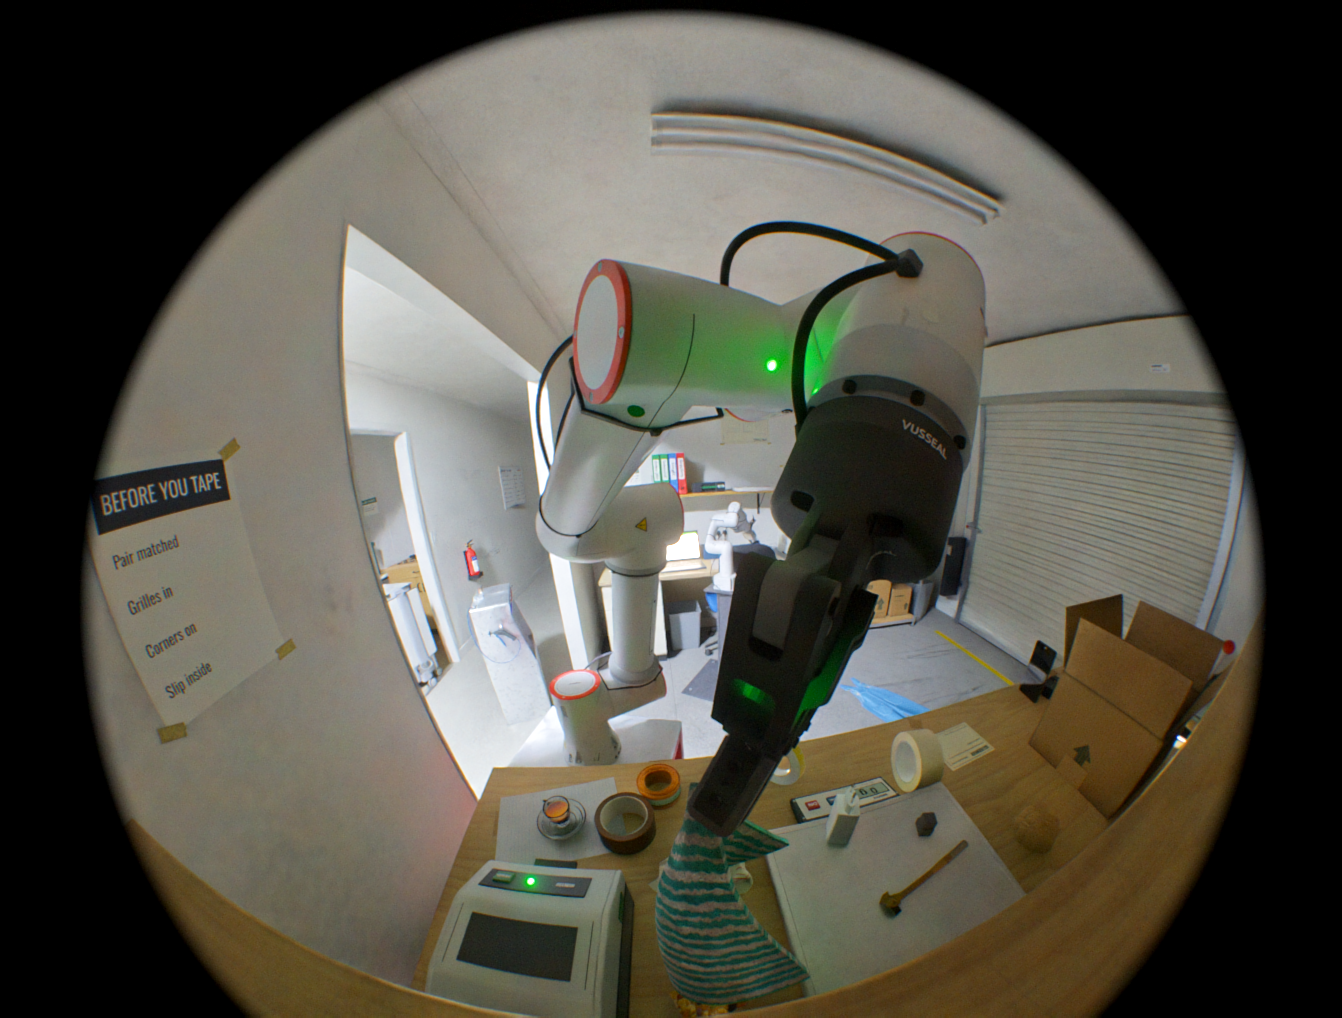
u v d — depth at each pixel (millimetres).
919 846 376
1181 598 774
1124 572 1164
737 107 379
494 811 561
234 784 202
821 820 459
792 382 134
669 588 3077
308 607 379
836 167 520
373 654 523
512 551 4475
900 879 339
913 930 269
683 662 2739
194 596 187
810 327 120
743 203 816
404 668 611
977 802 457
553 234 927
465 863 450
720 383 172
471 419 3269
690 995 160
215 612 217
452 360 1994
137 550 110
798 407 138
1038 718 589
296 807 286
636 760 793
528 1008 180
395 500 3314
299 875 246
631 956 325
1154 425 763
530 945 237
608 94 327
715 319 142
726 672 99
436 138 324
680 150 527
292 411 313
